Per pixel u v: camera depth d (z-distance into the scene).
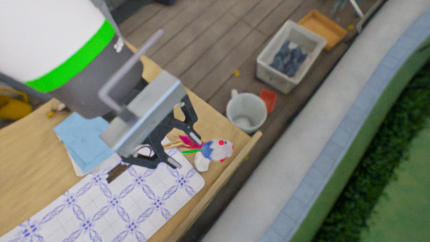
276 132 1.461
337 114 0.311
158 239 0.459
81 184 0.494
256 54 1.699
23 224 0.467
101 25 0.217
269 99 1.551
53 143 0.533
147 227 0.464
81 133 0.524
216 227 0.259
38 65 0.191
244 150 0.463
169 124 0.328
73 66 0.200
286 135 0.304
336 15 1.871
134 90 0.236
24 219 0.474
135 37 1.743
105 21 0.227
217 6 1.883
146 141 0.320
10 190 0.495
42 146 0.530
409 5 0.389
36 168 0.511
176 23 1.804
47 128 0.548
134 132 0.204
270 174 0.278
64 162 0.516
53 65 0.193
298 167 0.282
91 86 0.218
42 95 1.069
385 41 0.363
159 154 0.340
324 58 1.695
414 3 0.390
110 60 0.223
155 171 0.508
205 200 0.425
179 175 0.505
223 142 0.386
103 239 0.453
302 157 0.287
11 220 0.475
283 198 0.271
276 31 1.788
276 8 1.886
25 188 0.495
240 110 1.410
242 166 1.372
